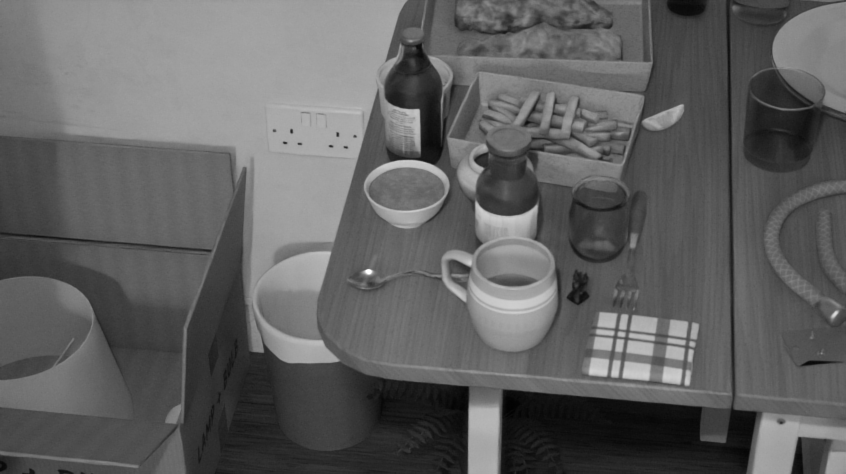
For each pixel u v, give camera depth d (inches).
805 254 66.94
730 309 64.41
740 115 74.69
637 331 62.70
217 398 96.07
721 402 61.05
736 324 63.69
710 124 74.17
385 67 75.08
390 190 68.58
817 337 62.92
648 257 66.93
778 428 64.21
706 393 60.88
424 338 63.35
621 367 61.18
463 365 62.14
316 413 95.84
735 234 68.00
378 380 91.30
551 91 74.12
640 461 97.34
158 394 101.59
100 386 95.70
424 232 68.44
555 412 90.93
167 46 91.60
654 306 64.58
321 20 89.04
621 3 82.22
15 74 94.38
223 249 90.69
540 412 91.57
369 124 74.62
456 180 71.21
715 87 76.49
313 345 91.51
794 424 63.95
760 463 65.59
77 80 94.02
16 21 91.98
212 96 93.38
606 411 100.61
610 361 61.45
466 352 62.70
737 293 65.11
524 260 63.34
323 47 90.15
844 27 78.98
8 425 85.48
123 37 91.64
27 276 98.45
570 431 99.32
